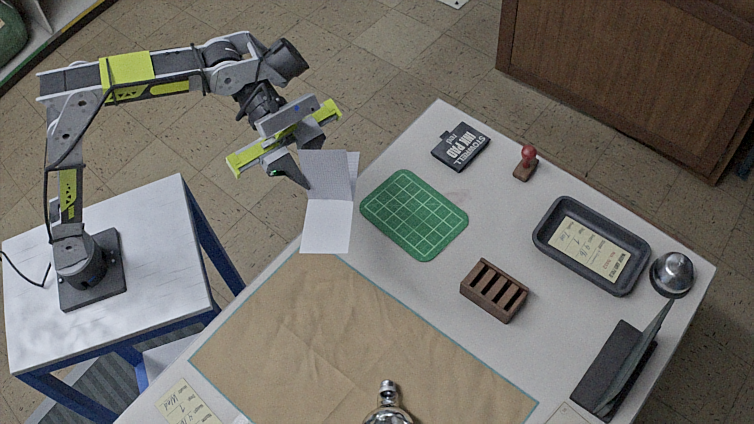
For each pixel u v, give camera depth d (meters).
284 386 0.951
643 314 0.983
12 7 2.565
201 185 2.317
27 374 0.976
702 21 1.667
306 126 0.887
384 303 1.023
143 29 2.877
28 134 2.544
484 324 0.994
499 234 1.085
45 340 0.989
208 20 2.868
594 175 2.250
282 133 0.863
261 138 0.874
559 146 2.331
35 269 1.072
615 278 1.018
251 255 2.138
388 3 2.848
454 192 1.138
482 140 1.183
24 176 2.405
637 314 0.984
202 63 0.810
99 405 1.260
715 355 1.830
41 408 1.830
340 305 1.025
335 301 1.029
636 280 1.019
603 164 2.275
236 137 2.438
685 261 0.956
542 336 0.976
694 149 2.073
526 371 0.945
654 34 1.831
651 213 2.145
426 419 0.912
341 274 1.056
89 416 1.222
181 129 2.482
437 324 0.999
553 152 2.317
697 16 1.661
